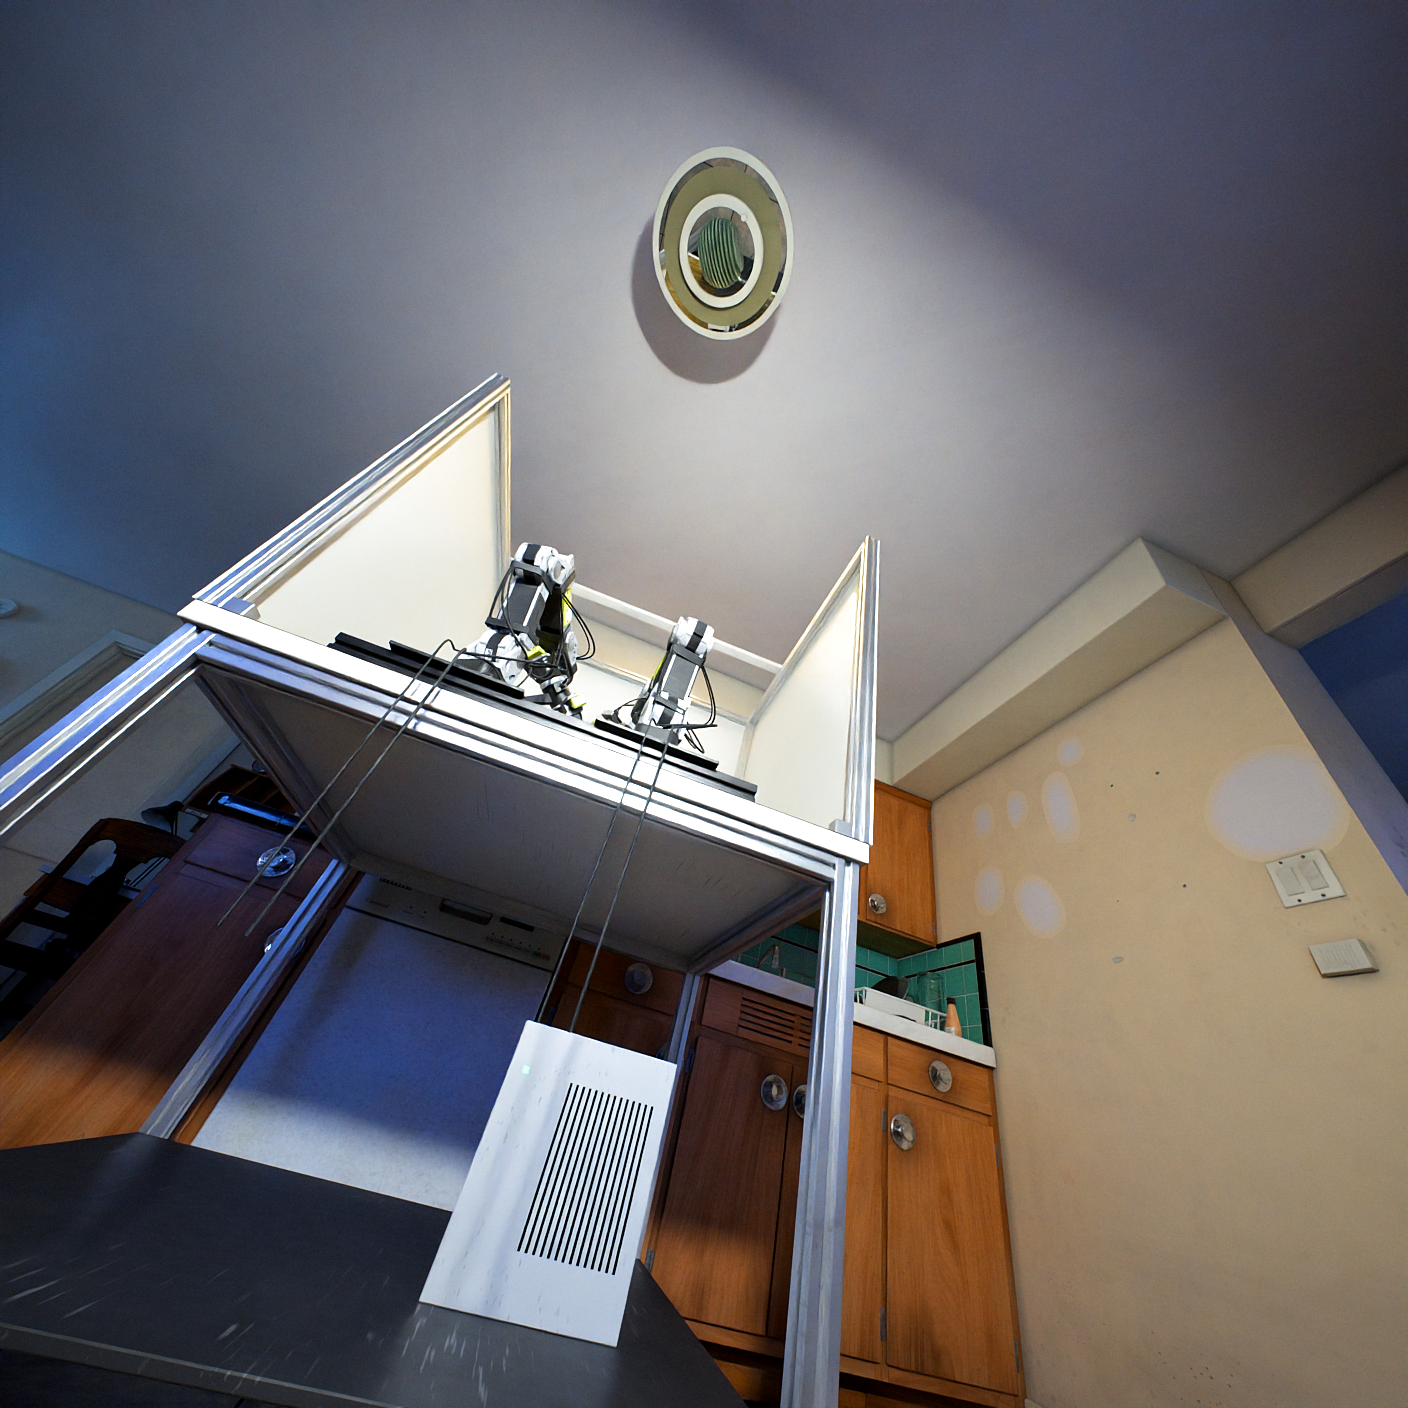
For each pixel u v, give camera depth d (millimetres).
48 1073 1123
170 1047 1203
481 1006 1400
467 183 1465
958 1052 1794
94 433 2448
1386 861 1132
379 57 1315
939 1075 1723
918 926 2327
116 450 2499
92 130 1560
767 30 1155
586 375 1783
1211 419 1506
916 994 2318
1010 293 1395
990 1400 1348
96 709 616
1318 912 1199
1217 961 1343
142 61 1418
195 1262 570
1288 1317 1021
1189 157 1162
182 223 1697
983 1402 1341
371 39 1295
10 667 3022
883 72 1164
